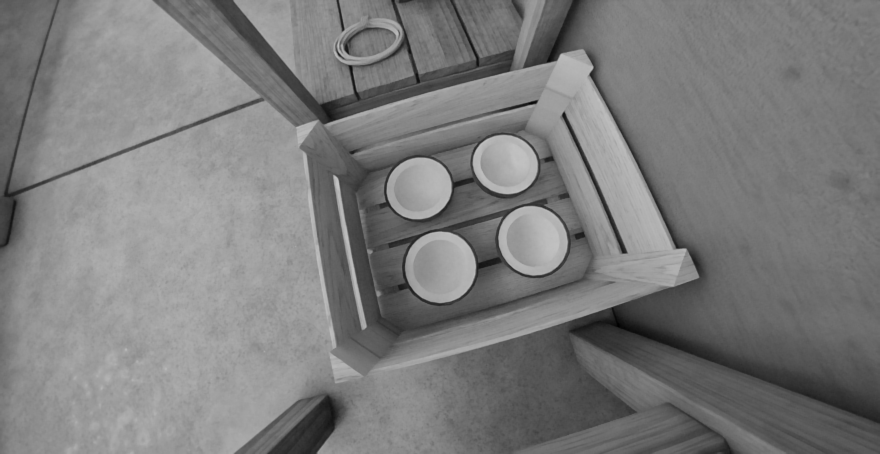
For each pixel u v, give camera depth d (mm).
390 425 337
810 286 130
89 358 391
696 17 150
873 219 102
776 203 138
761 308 159
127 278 419
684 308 226
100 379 381
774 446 106
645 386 196
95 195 468
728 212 167
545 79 290
